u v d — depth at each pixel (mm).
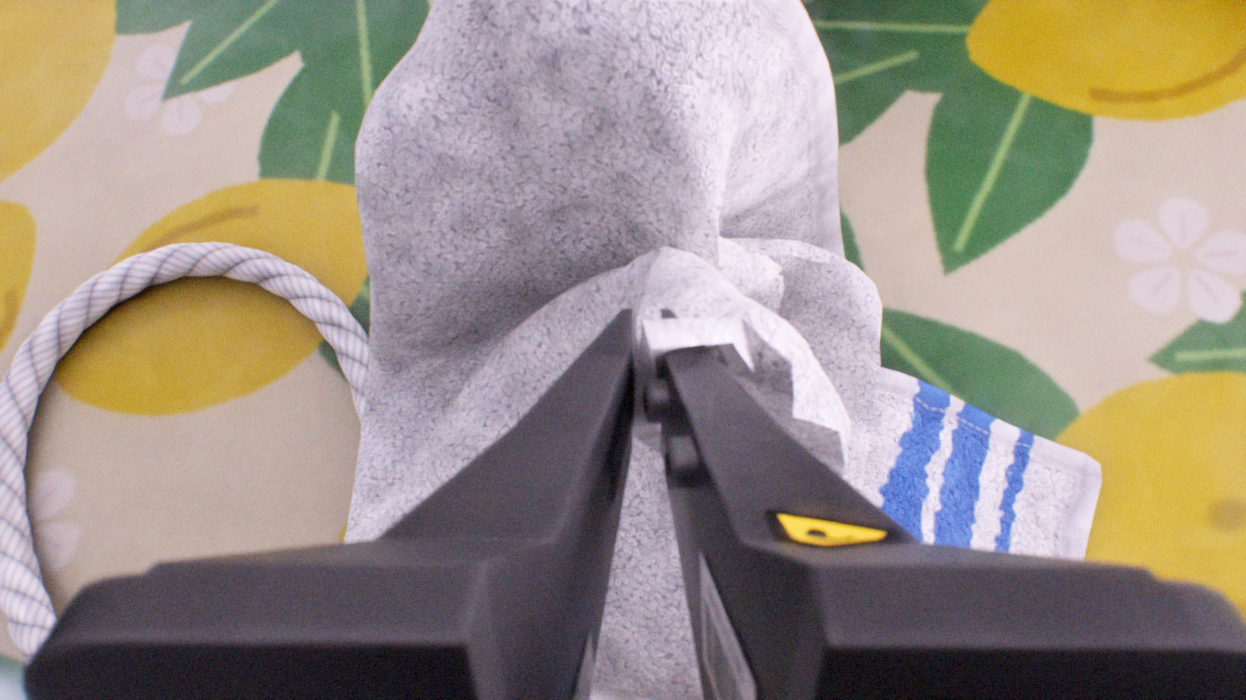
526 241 184
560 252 189
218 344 279
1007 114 280
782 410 130
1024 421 251
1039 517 239
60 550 263
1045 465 243
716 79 148
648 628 181
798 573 55
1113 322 257
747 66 151
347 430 267
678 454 91
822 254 227
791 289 238
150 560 260
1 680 253
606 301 173
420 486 199
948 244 269
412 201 169
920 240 270
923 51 290
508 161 163
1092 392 252
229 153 301
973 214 272
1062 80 283
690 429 93
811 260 225
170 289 287
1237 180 268
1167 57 282
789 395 124
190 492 266
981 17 292
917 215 273
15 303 290
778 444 88
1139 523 241
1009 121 280
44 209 300
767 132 173
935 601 50
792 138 186
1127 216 267
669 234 170
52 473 271
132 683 51
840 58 292
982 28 290
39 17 325
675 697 186
